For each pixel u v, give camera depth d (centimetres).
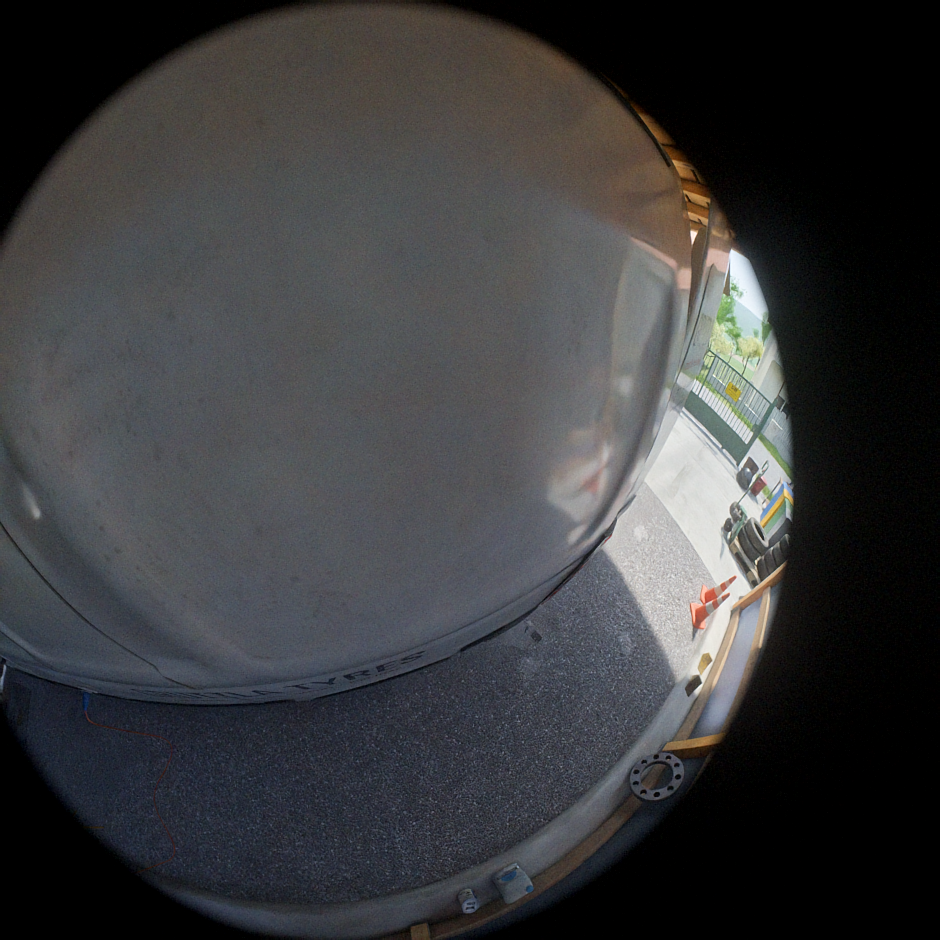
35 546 18.1
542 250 18.0
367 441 25.2
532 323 22.3
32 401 10.7
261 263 15.0
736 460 203.0
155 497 21.9
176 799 81.4
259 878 52.2
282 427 22.3
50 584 22.1
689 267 18.6
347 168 11.7
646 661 112.8
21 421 10.6
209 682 51.9
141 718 119.9
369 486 28.1
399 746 126.0
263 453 23.0
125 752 93.7
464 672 154.7
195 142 7.7
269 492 25.3
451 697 144.0
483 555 43.5
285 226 14.0
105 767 75.4
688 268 18.7
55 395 12.7
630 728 84.7
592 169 11.7
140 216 9.1
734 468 203.4
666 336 27.0
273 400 20.8
